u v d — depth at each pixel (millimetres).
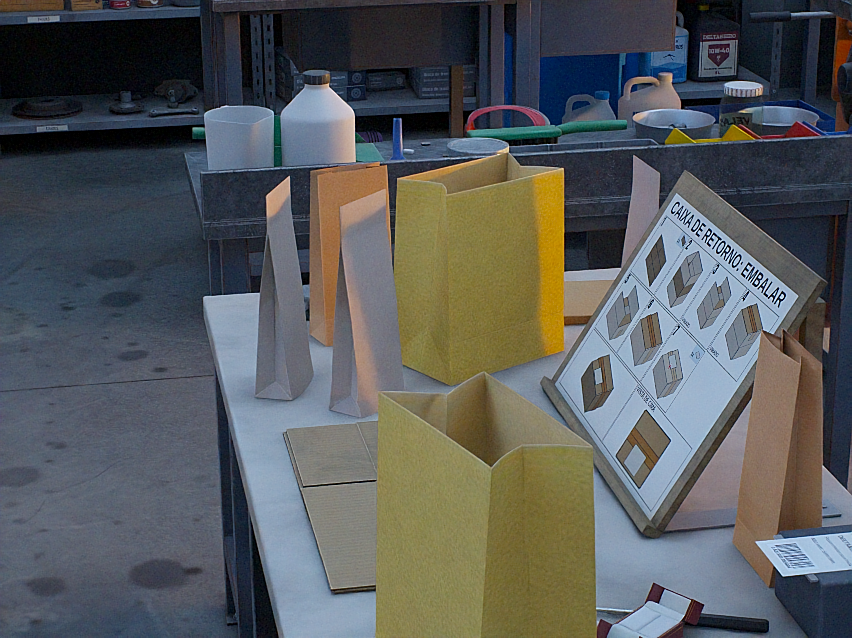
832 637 1800
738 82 3224
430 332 2499
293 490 2164
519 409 1745
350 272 2321
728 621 1842
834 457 3265
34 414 4415
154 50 7147
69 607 3511
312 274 2625
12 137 7002
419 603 1726
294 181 2861
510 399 1759
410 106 6923
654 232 2386
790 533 1880
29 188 6319
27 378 4638
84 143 6906
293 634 1843
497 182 2597
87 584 3598
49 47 7066
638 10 5365
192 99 7052
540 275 2529
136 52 7136
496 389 1782
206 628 3430
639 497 2098
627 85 5802
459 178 2542
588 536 1650
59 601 3534
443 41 5336
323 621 1868
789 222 3142
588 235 3382
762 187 3017
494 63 5188
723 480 2181
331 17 5251
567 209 2963
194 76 7210
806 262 3174
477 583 1619
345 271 2313
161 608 3504
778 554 1835
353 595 1919
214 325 2704
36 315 5086
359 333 2343
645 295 2324
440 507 1666
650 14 5376
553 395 2400
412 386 2471
